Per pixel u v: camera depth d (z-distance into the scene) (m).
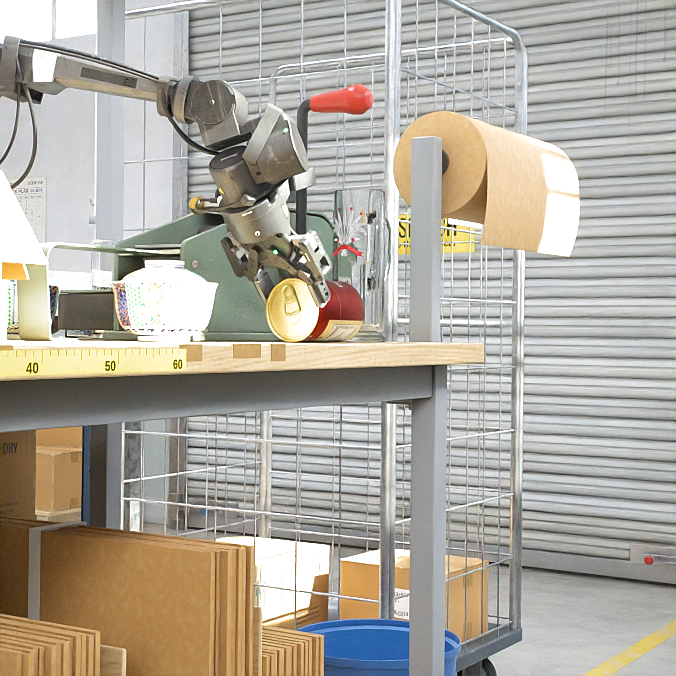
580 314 4.795
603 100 4.751
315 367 1.496
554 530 4.849
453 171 1.974
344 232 1.738
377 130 5.266
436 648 1.865
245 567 1.513
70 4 6.468
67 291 1.726
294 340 1.588
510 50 4.958
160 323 1.486
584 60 4.807
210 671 1.462
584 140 4.803
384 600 2.635
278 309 1.604
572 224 2.242
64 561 1.582
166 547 1.495
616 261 4.719
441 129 1.985
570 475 4.830
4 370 1.083
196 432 5.779
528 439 4.902
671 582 4.599
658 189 4.635
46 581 1.598
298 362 1.465
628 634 3.882
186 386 1.374
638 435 4.673
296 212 1.796
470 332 5.038
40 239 6.377
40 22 6.579
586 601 4.348
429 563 1.858
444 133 1.982
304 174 1.560
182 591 1.482
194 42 5.780
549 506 4.856
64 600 1.581
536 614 4.137
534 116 4.894
